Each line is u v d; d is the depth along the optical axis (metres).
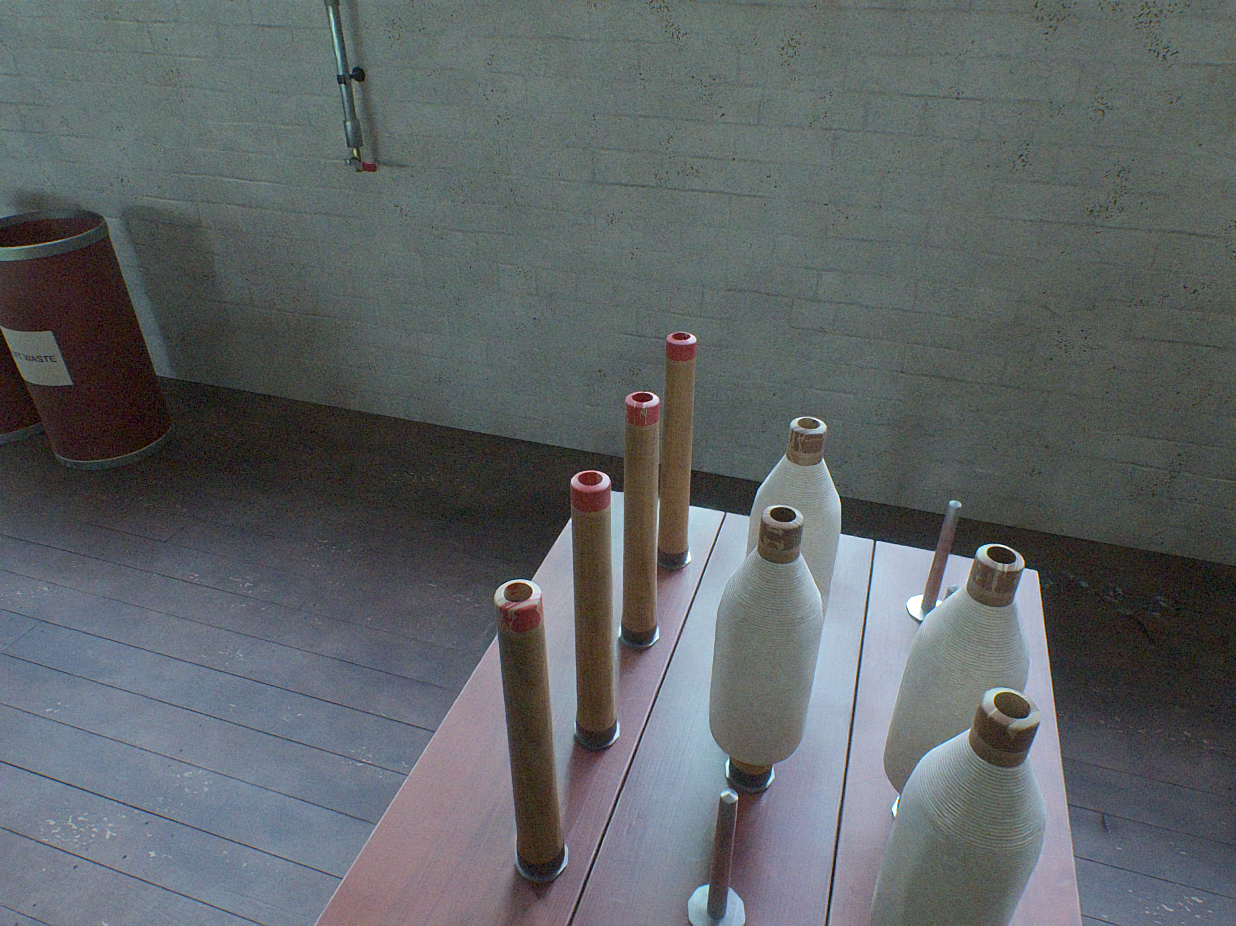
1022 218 1.731
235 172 2.275
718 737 0.629
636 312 2.118
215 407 2.609
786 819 0.645
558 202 2.030
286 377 2.611
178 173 2.335
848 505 2.177
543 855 0.592
